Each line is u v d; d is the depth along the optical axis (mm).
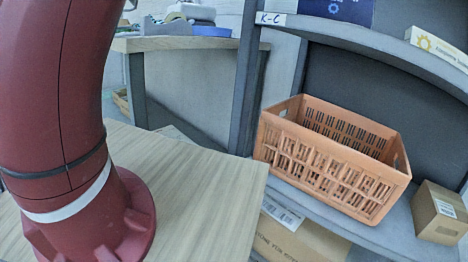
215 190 258
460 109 300
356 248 648
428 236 243
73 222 95
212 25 756
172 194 238
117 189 161
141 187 225
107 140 317
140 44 344
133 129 370
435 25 296
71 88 80
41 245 70
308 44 625
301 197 429
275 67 790
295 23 298
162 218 199
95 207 119
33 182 63
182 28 463
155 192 235
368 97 556
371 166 307
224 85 1022
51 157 74
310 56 659
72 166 92
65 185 88
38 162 65
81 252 101
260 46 691
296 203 414
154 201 220
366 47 251
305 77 700
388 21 420
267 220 554
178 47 425
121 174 237
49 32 51
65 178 87
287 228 516
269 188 458
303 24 289
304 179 434
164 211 210
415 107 439
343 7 284
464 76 119
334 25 254
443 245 204
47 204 74
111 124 373
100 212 124
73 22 62
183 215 210
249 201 247
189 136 1124
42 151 67
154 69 1539
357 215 347
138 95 400
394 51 202
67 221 90
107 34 100
